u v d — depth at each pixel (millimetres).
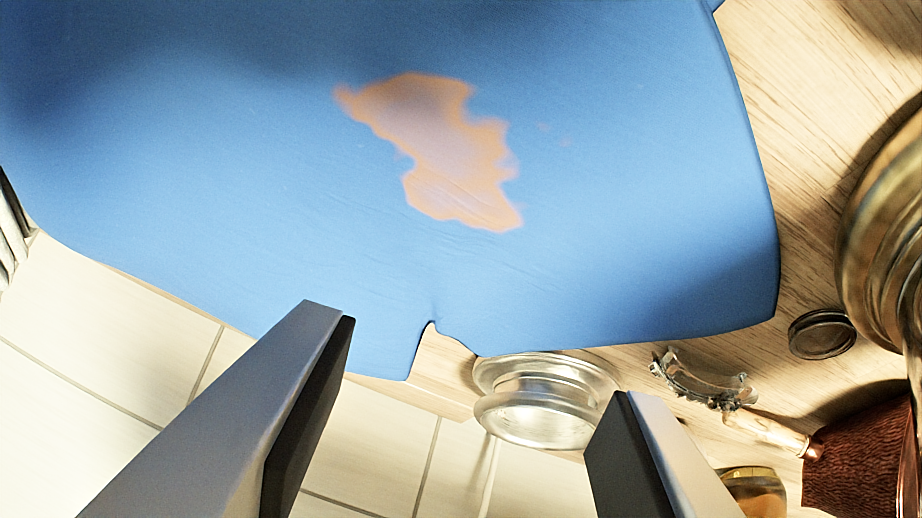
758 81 158
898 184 147
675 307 250
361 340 271
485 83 168
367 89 179
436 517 432
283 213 238
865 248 174
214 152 219
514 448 490
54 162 203
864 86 143
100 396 359
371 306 264
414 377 414
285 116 197
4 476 292
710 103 160
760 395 326
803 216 198
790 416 342
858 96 147
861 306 199
